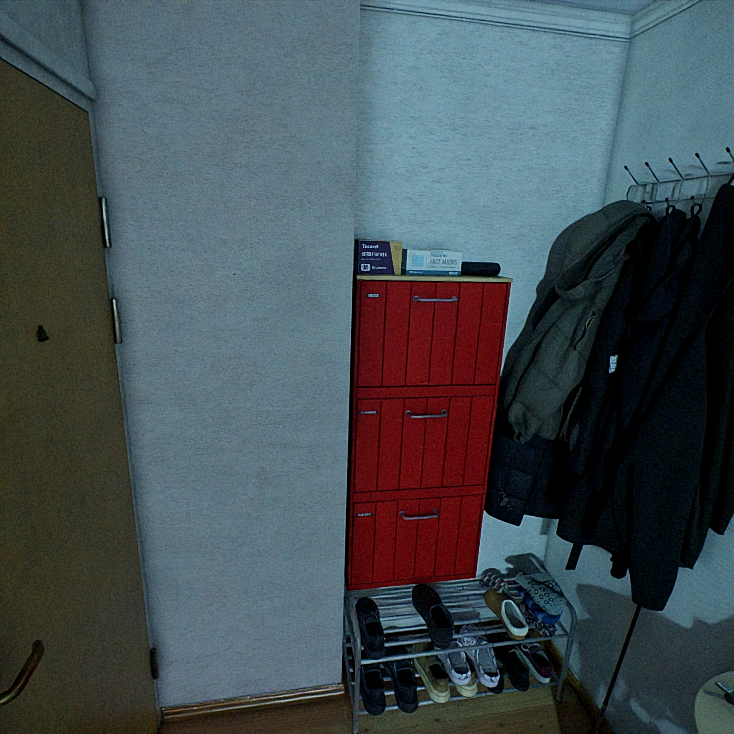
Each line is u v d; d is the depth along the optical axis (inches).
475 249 66.05
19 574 31.91
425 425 64.53
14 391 31.66
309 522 63.64
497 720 70.03
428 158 61.52
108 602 48.20
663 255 49.20
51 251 37.19
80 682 41.24
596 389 56.96
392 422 63.42
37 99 35.37
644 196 59.80
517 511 70.12
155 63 46.20
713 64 50.13
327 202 52.63
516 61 60.12
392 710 70.92
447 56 58.53
